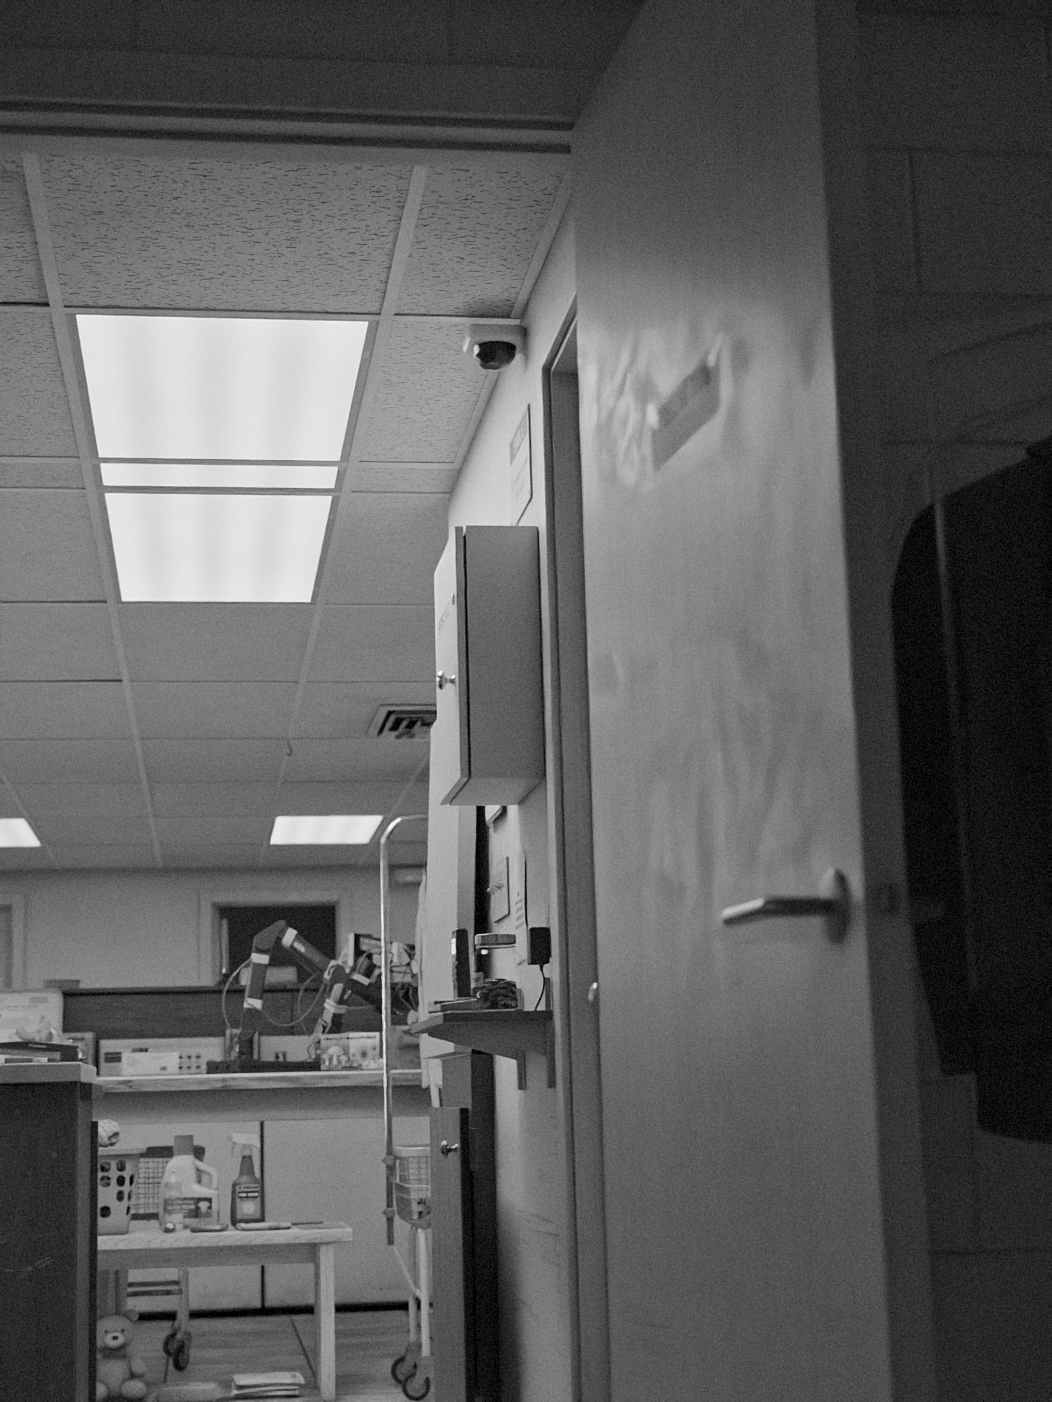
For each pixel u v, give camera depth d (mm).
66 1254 4358
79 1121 4467
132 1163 6088
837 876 1870
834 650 1896
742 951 2121
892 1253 1773
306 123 2799
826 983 1902
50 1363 4317
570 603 3717
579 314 2772
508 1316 4337
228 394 4566
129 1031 9218
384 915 6364
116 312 4062
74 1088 4419
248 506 5424
